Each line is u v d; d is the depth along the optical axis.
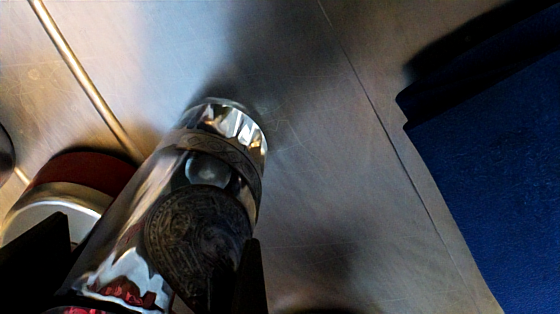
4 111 0.174
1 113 0.175
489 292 0.189
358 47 0.153
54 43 0.162
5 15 0.160
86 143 0.177
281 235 0.187
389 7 0.148
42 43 0.163
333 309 0.201
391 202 0.178
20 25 0.161
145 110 0.170
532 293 0.159
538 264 0.152
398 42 0.152
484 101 0.133
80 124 0.174
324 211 0.181
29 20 0.160
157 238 0.099
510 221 0.148
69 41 0.162
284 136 0.170
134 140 0.175
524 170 0.140
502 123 0.135
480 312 0.194
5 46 0.164
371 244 0.186
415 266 0.190
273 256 0.191
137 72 0.164
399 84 0.157
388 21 0.150
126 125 0.172
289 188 0.178
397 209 0.179
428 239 0.184
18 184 0.188
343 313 0.202
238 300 0.087
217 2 0.154
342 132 0.168
